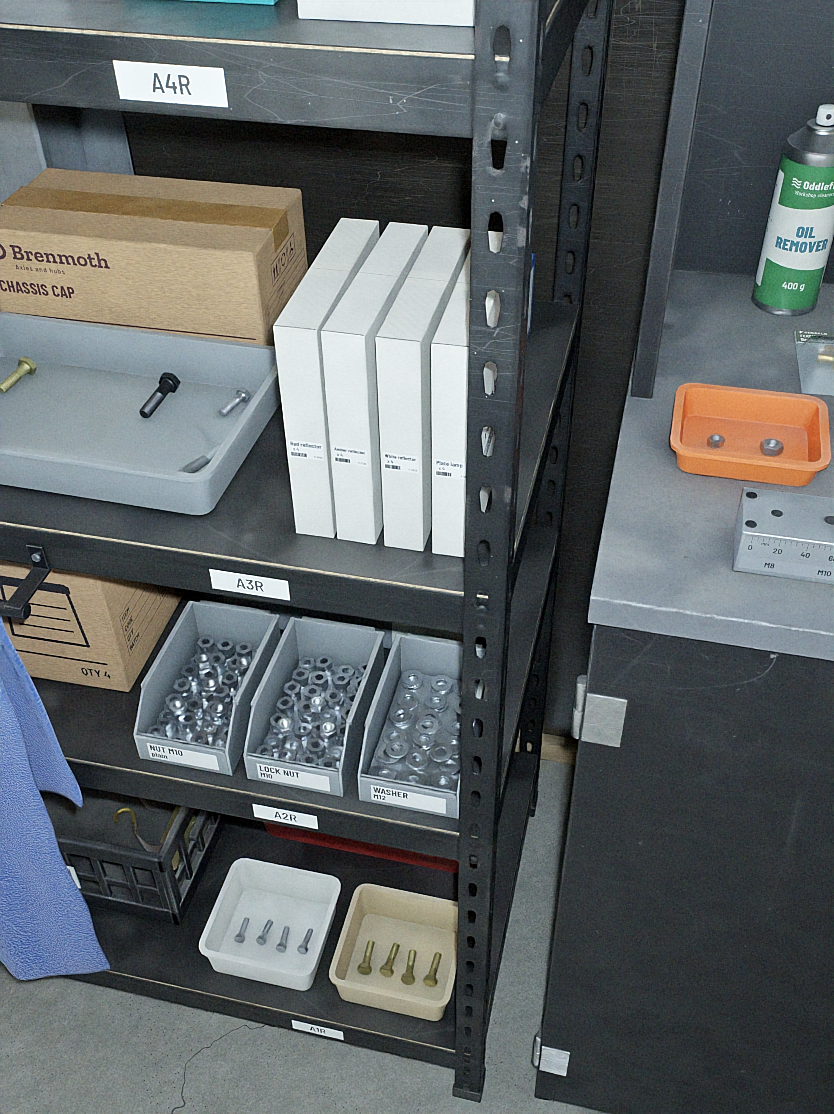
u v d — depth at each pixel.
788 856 1.000
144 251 1.108
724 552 0.874
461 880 1.153
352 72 0.639
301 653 1.267
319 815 1.142
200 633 1.287
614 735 0.948
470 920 1.552
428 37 0.642
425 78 0.631
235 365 1.101
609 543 0.885
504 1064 1.522
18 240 1.133
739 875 1.035
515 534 0.942
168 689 1.226
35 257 1.141
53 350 1.148
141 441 1.049
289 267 1.193
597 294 1.346
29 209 1.166
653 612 0.833
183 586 0.962
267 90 0.658
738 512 0.884
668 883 1.070
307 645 1.256
